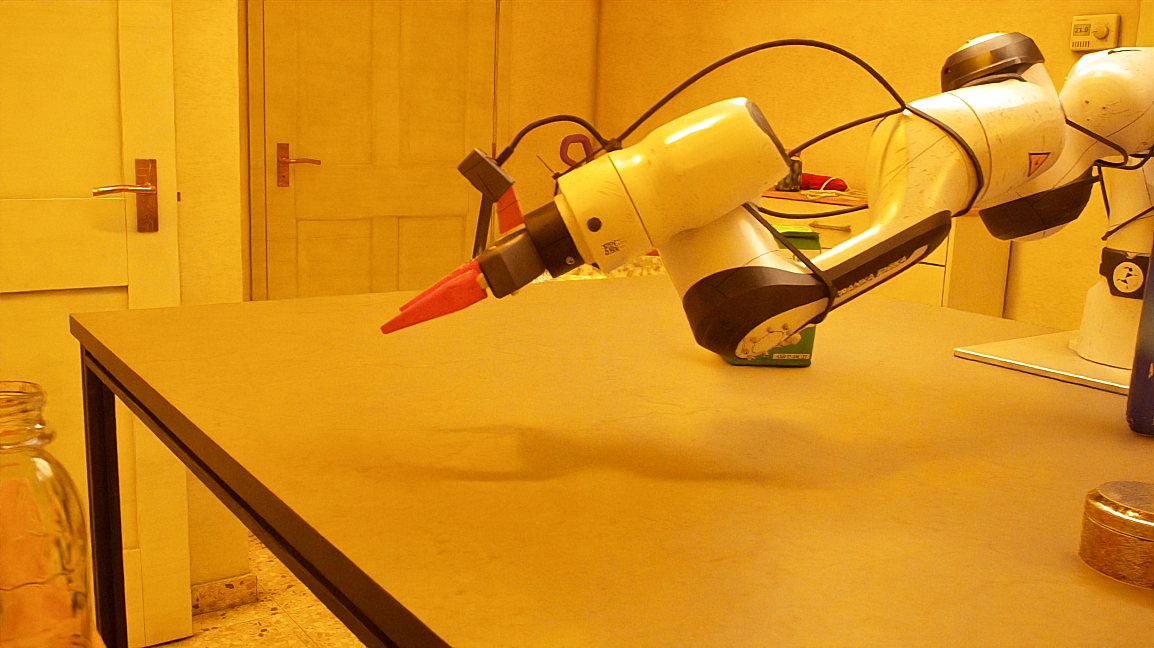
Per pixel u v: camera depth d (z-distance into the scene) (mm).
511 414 1015
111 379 1286
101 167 2113
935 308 1743
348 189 3830
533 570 662
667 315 1584
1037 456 940
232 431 927
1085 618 620
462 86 4039
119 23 2073
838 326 1546
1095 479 880
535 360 1251
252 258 3649
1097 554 687
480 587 635
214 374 1126
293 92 3648
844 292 899
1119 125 1042
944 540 735
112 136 2115
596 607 614
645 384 1154
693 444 940
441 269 4119
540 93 4237
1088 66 1066
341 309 1534
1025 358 1313
